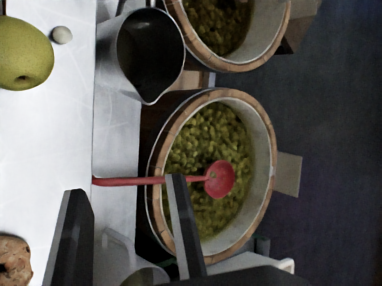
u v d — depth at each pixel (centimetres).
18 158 40.9
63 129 44.0
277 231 247.9
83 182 46.8
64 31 40.5
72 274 11.5
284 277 9.9
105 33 46.4
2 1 37.2
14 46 32.0
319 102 263.5
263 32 89.4
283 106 232.3
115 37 43.6
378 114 345.1
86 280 13.0
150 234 73.2
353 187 327.2
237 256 96.3
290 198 253.7
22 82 34.9
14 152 40.5
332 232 309.5
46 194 43.7
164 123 69.1
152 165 66.8
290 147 244.6
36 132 41.9
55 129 43.3
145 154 68.9
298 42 156.6
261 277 9.5
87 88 45.4
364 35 301.0
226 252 83.4
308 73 247.8
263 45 86.2
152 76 54.9
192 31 68.3
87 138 46.3
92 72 45.6
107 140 59.5
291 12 86.7
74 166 45.6
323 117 270.6
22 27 32.9
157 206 67.5
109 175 60.6
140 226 76.6
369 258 383.4
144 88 52.9
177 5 64.2
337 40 269.9
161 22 50.5
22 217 42.1
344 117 295.1
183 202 13.7
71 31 43.0
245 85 203.6
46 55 34.3
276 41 85.6
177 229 12.5
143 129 73.6
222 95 75.1
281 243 253.8
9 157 40.2
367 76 315.9
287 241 259.1
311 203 276.0
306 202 270.4
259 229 232.6
